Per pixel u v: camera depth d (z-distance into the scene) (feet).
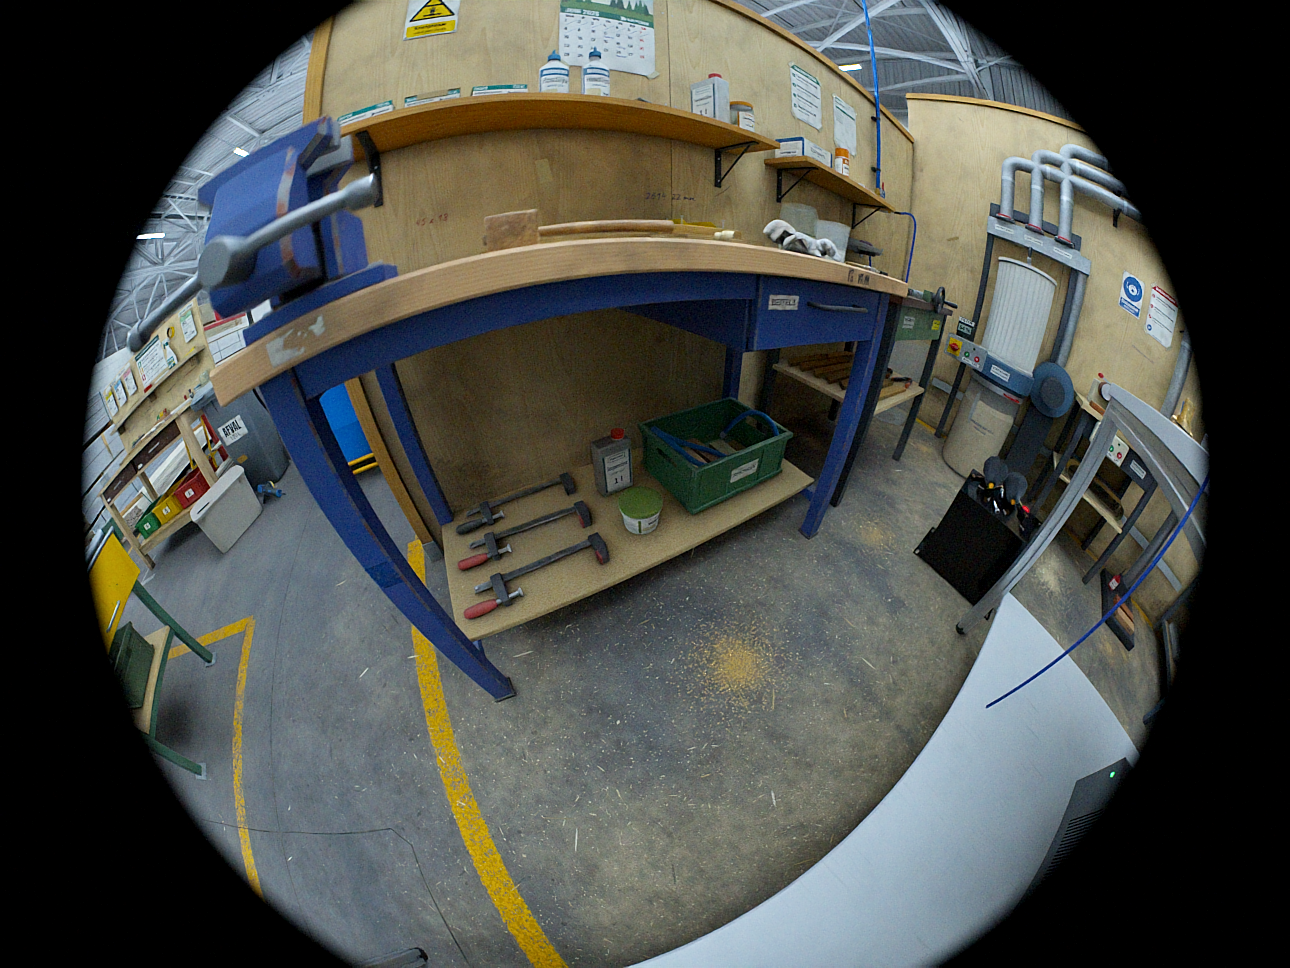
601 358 3.407
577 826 1.590
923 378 4.047
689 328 2.072
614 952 0.724
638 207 2.593
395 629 2.782
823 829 1.405
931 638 2.522
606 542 2.972
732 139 2.082
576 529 3.096
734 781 1.857
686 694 2.474
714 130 1.905
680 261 1.086
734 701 2.394
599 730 2.233
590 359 3.351
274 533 3.686
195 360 2.656
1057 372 2.628
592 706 2.396
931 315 3.041
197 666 1.361
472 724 2.163
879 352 2.870
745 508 3.272
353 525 1.064
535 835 1.493
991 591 2.093
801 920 0.590
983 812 0.684
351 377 0.837
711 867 1.311
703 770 1.952
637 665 2.697
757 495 3.418
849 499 4.283
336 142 0.268
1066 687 0.994
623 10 0.958
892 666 2.399
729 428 4.006
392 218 1.627
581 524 3.089
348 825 1.077
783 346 1.789
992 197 2.462
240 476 3.471
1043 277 1.971
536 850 1.393
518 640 2.852
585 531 3.077
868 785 1.599
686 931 0.877
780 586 3.281
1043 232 1.773
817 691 2.365
